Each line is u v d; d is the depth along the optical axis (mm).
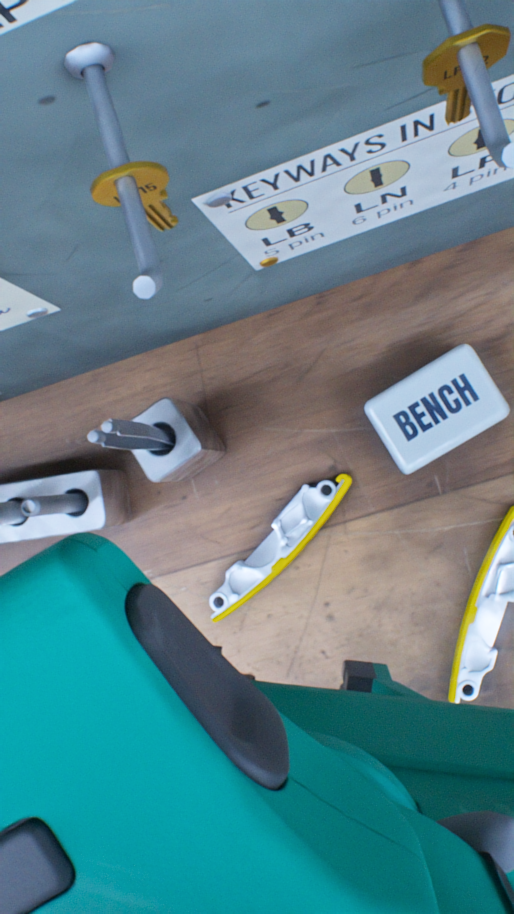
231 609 463
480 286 451
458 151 310
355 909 91
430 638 452
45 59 184
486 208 399
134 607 105
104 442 349
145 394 485
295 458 468
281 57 212
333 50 216
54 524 446
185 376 481
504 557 440
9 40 174
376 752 193
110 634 99
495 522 448
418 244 427
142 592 110
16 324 358
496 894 118
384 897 94
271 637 469
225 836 93
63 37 179
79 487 444
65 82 195
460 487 451
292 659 466
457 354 424
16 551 498
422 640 453
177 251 331
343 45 215
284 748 109
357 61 225
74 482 444
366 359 462
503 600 438
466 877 115
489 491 448
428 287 457
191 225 308
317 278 434
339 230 362
